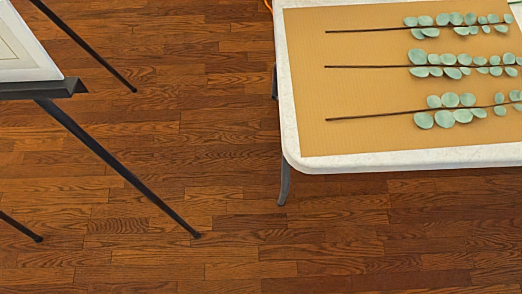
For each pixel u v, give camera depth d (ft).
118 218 3.900
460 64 1.815
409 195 3.983
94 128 4.338
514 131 1.664
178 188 4.033
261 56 4.741
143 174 4.101
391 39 1.880
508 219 3.866
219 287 3.616
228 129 4.321
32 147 4.242
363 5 1.974
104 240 3.806
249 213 3.917
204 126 4.339
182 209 3.938
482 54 1.840
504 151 1.627
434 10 1.958
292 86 1.768
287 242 3.791
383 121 1.689
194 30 4.923
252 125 4.340
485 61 1.793
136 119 4.383
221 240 3.803
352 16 1.943
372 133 1.664
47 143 4.262
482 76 1.786
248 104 4.455
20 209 3.942
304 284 3.623
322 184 4.042
